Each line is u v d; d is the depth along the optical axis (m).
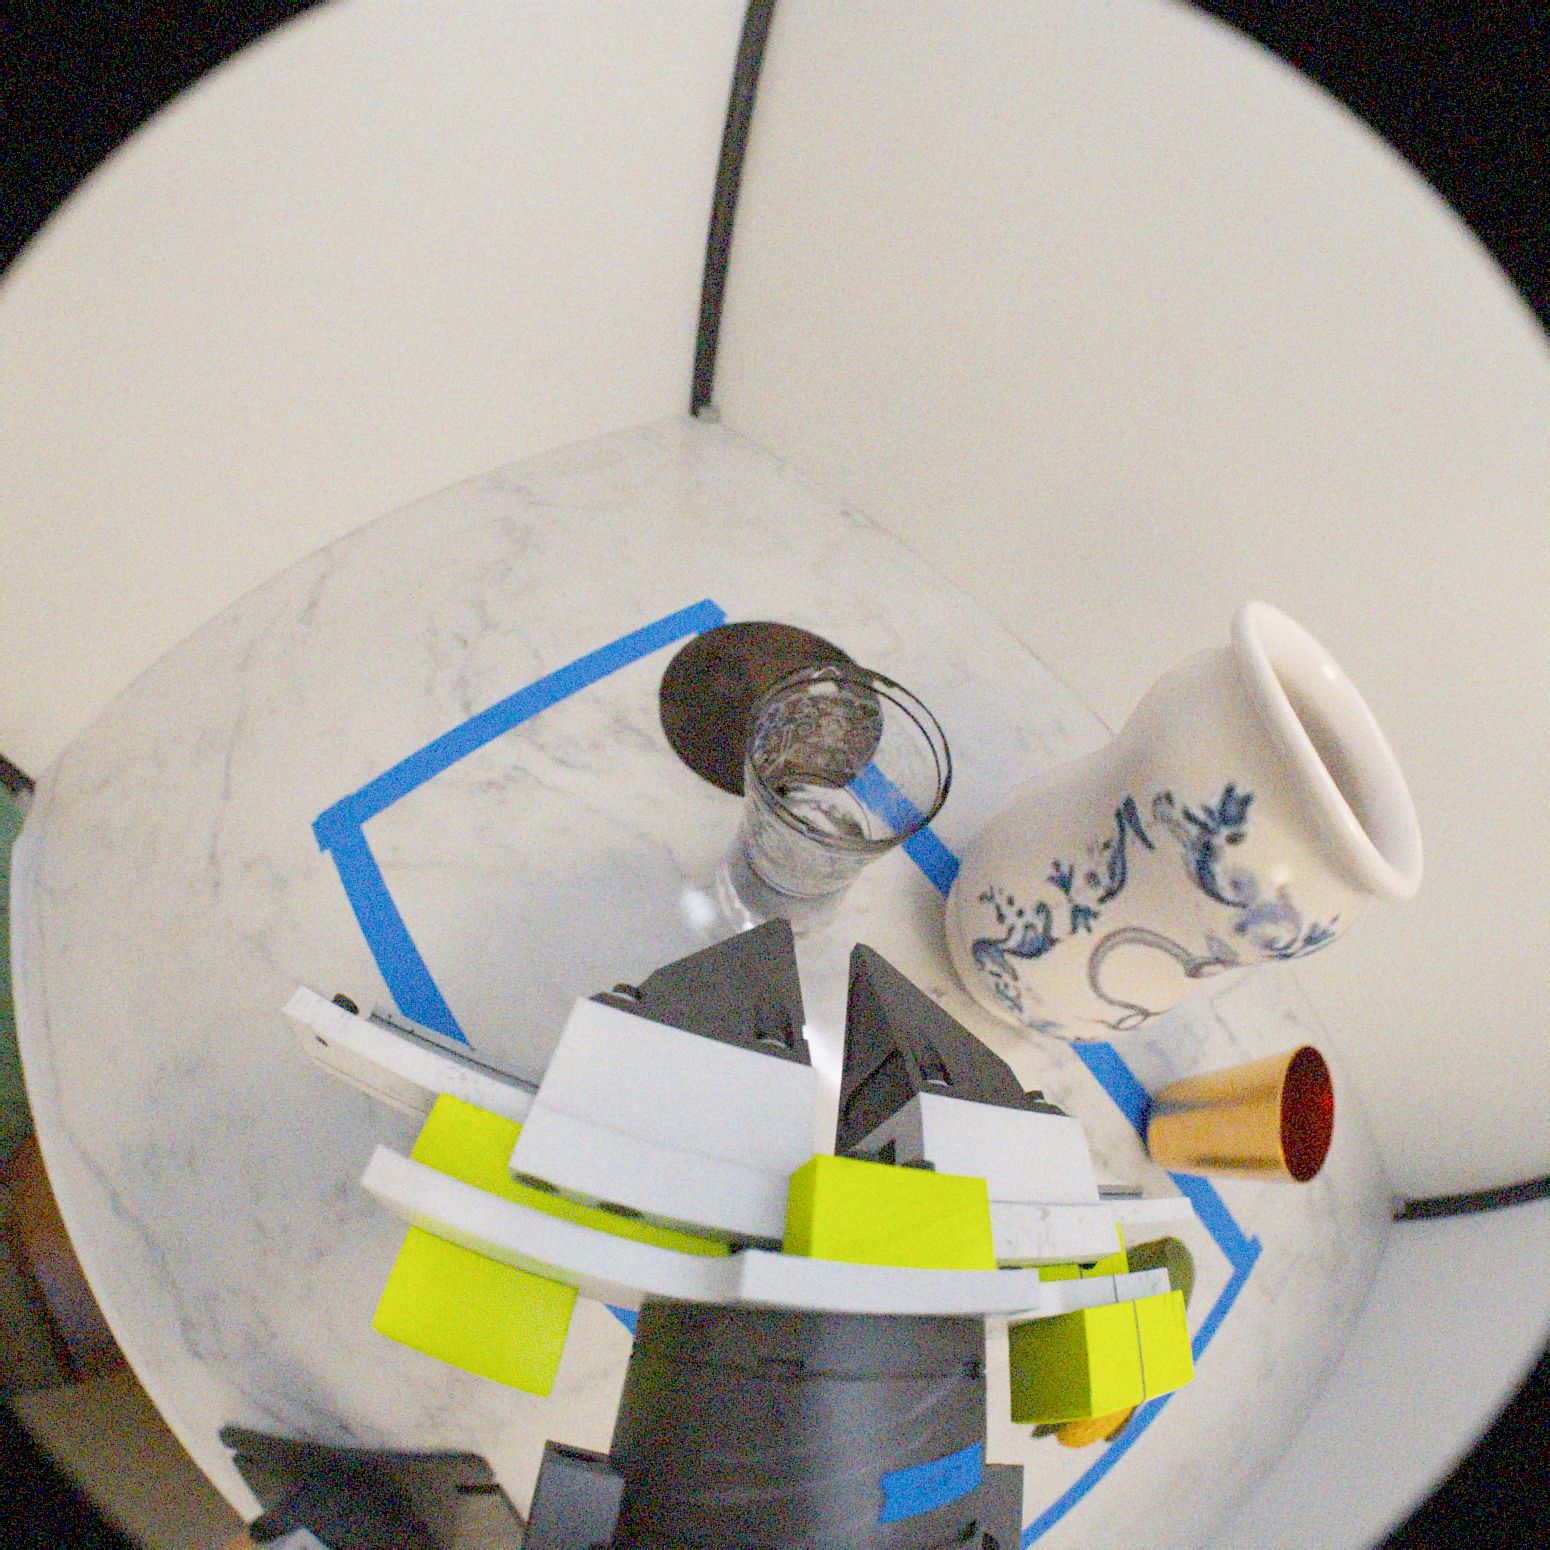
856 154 0.204
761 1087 0.081
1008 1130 0.087
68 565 0.163
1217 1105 0.209
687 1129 0.072
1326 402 0.128
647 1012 0.089
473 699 0.328
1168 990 0.177
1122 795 0.165
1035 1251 0.067
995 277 0.235
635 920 0.284
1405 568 0.140
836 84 0.146
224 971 0.225
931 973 0.295
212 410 0.196
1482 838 0.144
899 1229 0.058
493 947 0.265
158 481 0.198
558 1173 0.060
